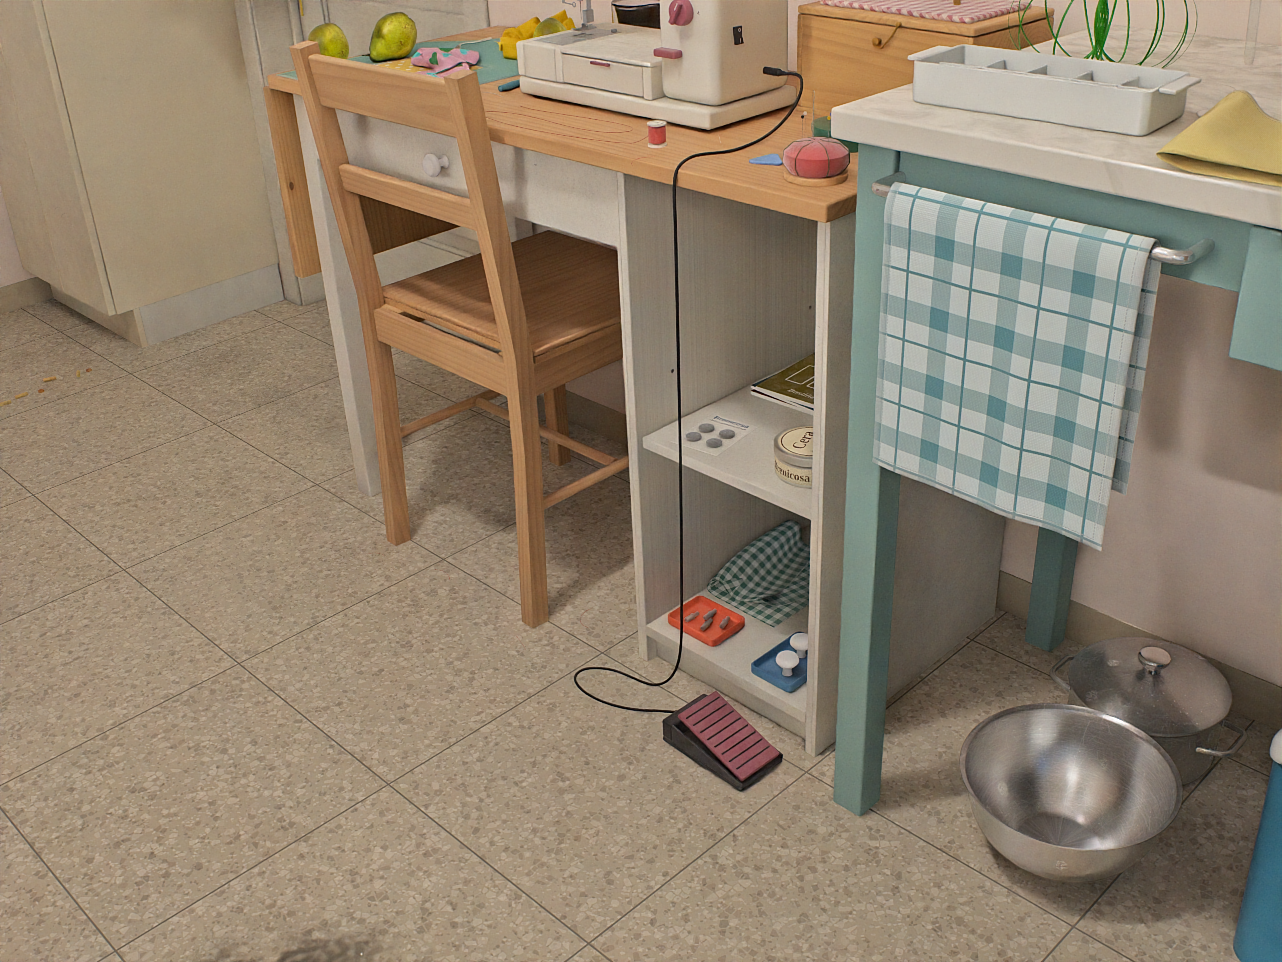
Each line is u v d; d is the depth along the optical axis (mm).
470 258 2239
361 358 2349
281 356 3073
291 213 2224
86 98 2866
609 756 1808
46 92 2847
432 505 2432
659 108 1690
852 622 1554
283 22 3050
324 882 1624
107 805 1759
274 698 1950
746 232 1826
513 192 1804
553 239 2307
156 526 2408
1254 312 1047
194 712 1928
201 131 3084
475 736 1857
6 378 3038
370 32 2896
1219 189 1020
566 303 2038
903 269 1237
